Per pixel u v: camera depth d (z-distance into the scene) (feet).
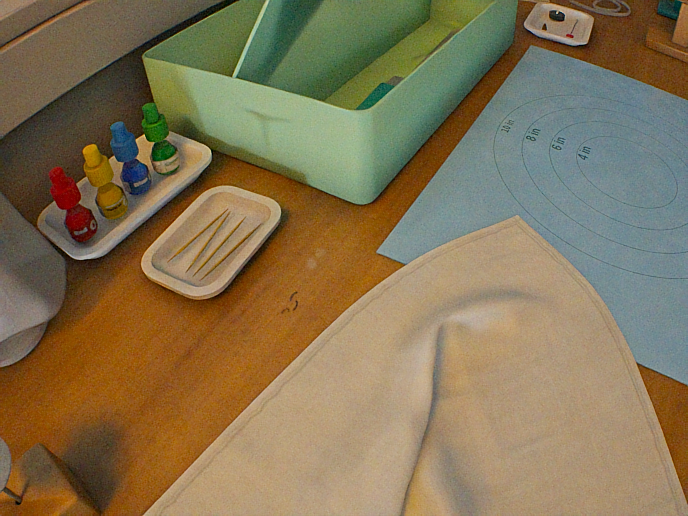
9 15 1.065
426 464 0.824
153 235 1.292
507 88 1.681
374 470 0.809
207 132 1.460
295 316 1.103
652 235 1.196
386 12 1.747
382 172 1.286
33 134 1.301
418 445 0.833
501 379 0.970
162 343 1.072
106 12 1.291
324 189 1.338
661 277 1.103
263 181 1.407
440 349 1.006
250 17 1.725
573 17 2.131
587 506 0.779
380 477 0.797
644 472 0.803
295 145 1.287
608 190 1.315
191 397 0.984
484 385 0.964
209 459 0.892
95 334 1.093
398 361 0.977
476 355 1.005
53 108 1.325
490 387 0.960
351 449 0.864
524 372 0.975
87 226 1.240
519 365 0.987
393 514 0.761
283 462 0.884
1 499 0.729
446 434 0.897
